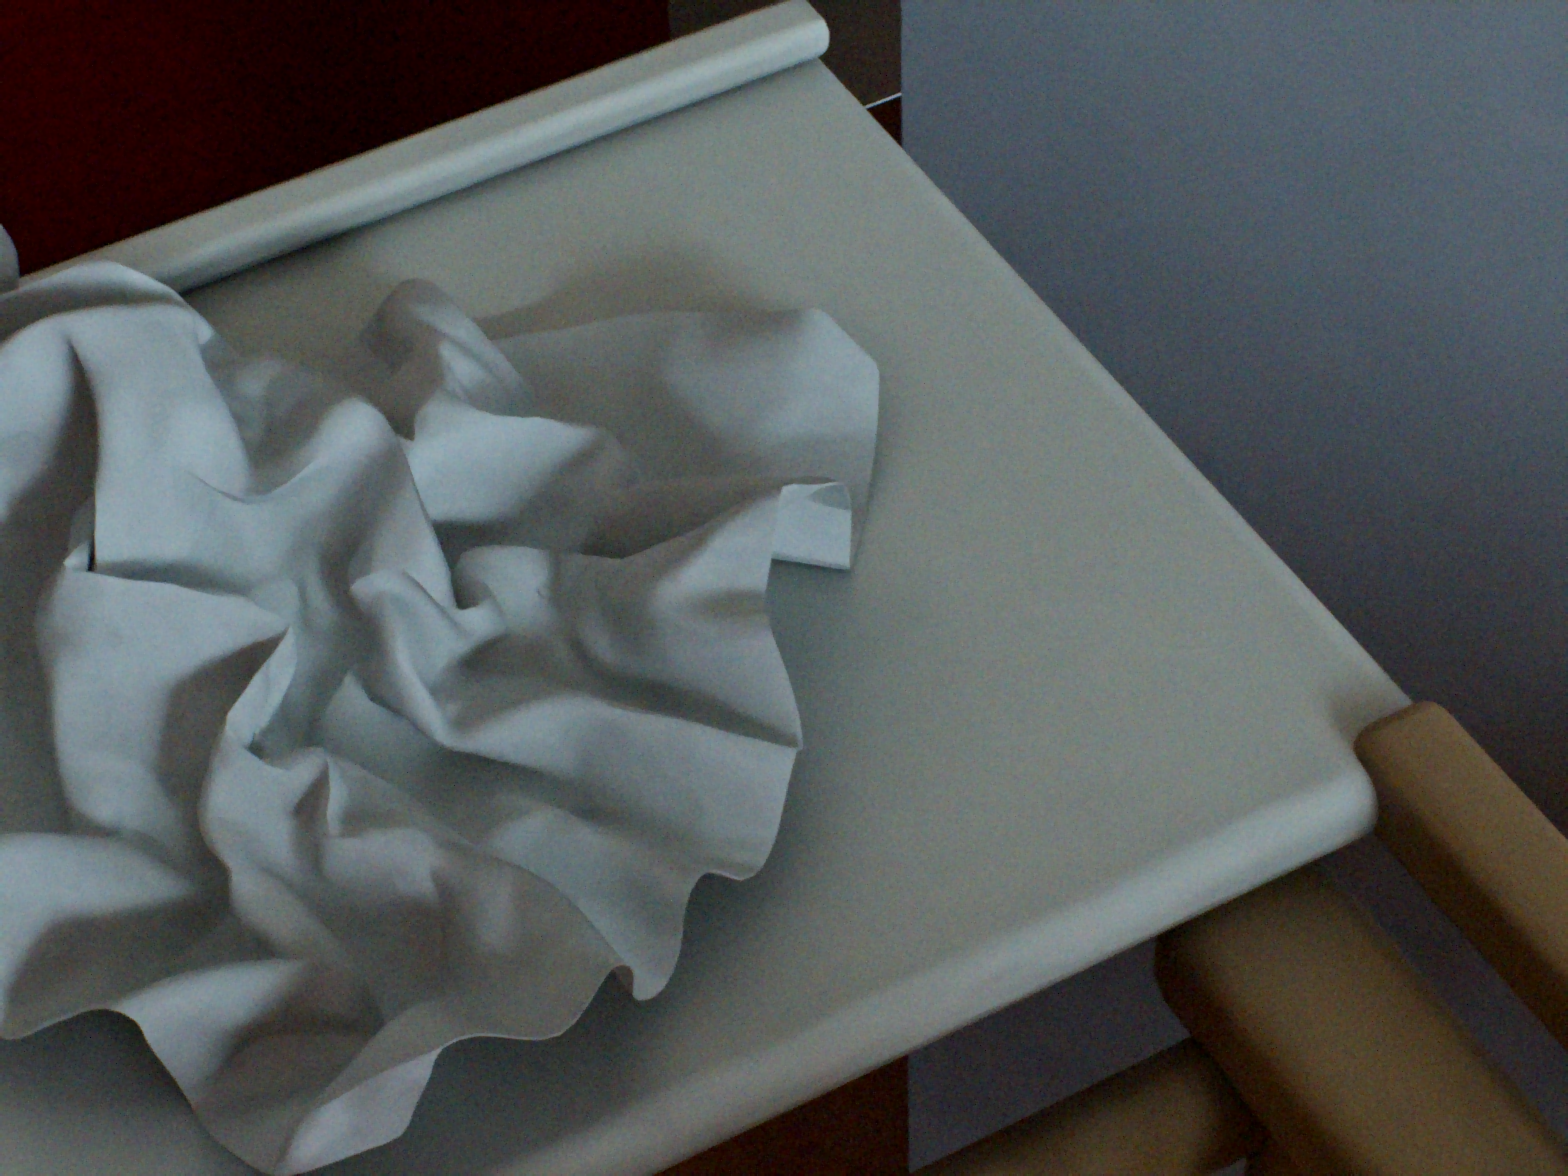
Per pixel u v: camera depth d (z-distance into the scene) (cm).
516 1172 47.8
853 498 56.1
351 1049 48.9
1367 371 80.6
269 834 50.4
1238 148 78.3
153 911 49.9
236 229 60.0
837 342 56.9
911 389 58.0
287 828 50.5
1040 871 51.0
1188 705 53.1
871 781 52.3
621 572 52.4
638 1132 48.3
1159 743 52.6
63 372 52.4
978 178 83.1
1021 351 58.5
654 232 60.8
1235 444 84.4
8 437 52.8
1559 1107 94.2
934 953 50.1
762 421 56.7
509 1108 48.5
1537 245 75.6
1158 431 57.3
